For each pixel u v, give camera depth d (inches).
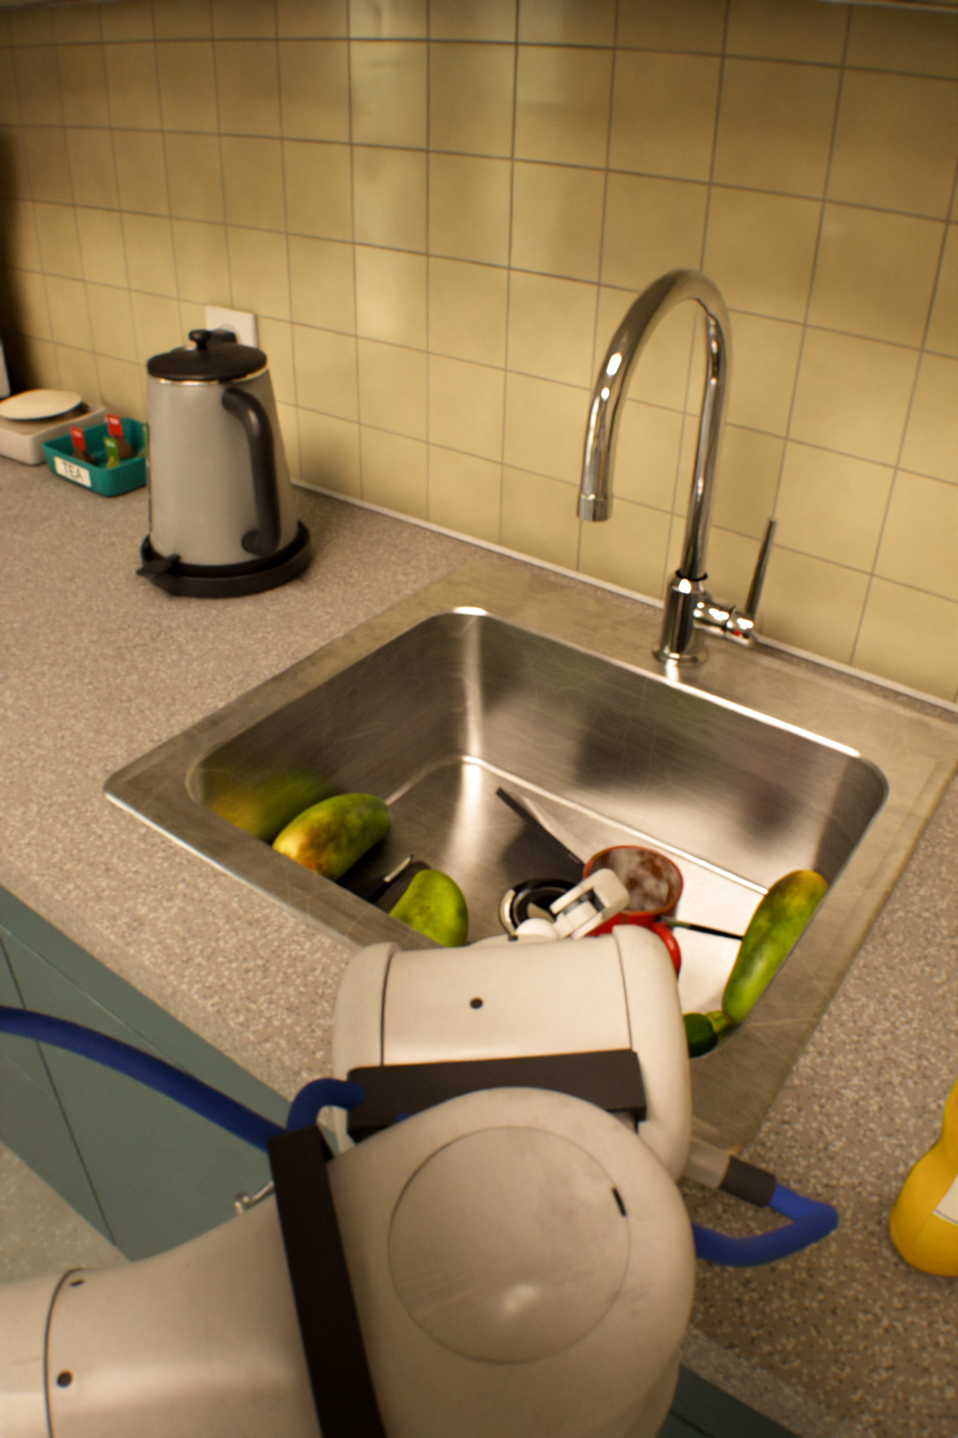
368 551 45.61
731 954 35.74
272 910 27.80
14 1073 45.95
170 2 42.95
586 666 39.29
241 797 35.23
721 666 38.28
